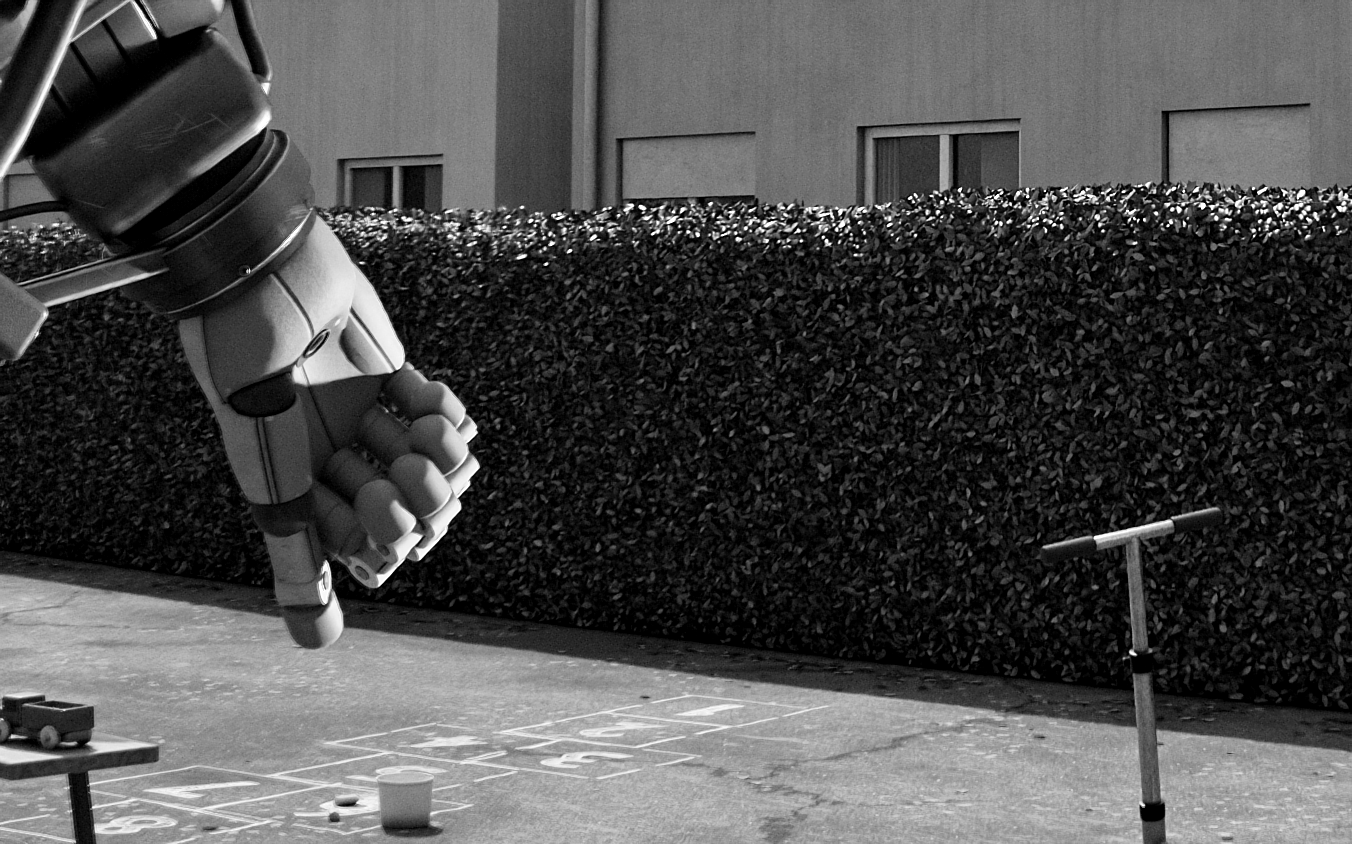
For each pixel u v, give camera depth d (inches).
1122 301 320.60
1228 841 228.15
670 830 231.13
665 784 253.57
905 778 258.61
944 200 341.59
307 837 223.76
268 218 29.75
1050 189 341.64
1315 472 302.93
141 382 439.91
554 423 377.18
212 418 426.32
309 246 30.68
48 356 457.74
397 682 317.95
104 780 246.89
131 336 441.13
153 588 413.54
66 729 157.17
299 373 31.53
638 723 290.25
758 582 351.94
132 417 440.71
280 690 308.79
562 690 314.38
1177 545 313.52
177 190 29.14
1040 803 245.89
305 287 30.60
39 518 456.03
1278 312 306.39
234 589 415.26
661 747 274.95
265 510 31.15
